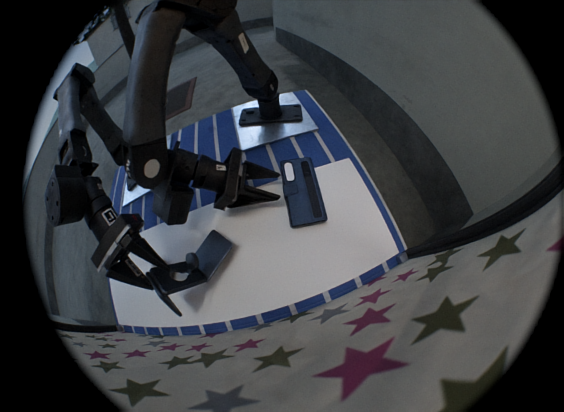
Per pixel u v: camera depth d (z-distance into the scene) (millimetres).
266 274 304
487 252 85
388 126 1420
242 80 303
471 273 84
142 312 245
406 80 950
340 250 320
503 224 82
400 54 838
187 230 338
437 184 1073
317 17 1392
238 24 158
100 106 164
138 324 227
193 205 365
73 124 69
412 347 59
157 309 256
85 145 112
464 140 695
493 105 352
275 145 429
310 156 413
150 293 270
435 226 1193
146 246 195
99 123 181
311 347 123
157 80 116
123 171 425
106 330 144
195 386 61
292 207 336
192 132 468
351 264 309
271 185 379
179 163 226
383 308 145
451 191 941
